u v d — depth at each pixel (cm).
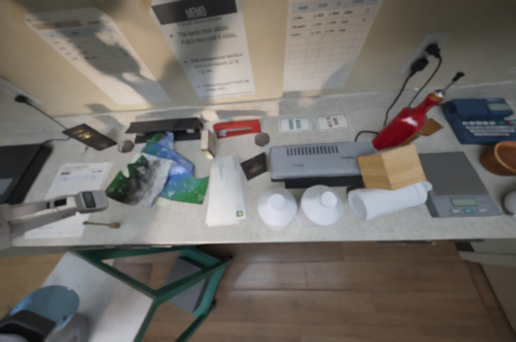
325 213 32.5
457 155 50.8
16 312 27.5
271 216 33.8
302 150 52.2
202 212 54.0
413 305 107.3
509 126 53.5
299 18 39.1
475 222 46.2
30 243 54.7
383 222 48.2
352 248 123.4
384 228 47.5
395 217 48.4
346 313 108.5
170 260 130.8
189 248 114.3
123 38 42.3
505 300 100.7
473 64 50.5
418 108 42.2
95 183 61.7
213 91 58.0
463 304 105.4
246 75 52.5
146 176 60.5
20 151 65.7
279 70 51.2
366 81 55.4
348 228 48.3
